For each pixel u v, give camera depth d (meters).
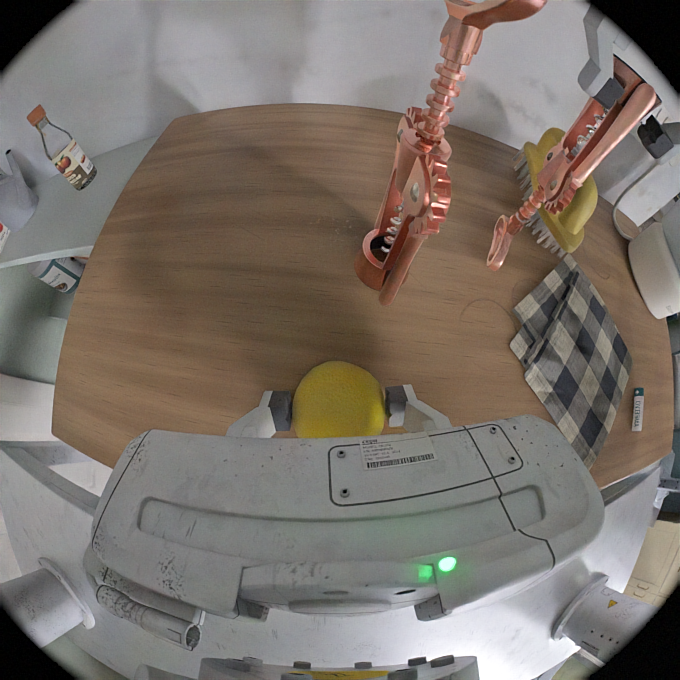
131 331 0.173
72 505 0.157
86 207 0.239
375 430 0.138
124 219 0.200
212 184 0.208
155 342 0.171
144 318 0.175
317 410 0.133
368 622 0.145
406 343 0.175
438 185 0.078
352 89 0.225
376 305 0.180
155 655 0.105
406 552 0.060
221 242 0.191
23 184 0.175
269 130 0.229
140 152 0.263
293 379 0.168
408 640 0.136
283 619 0.145
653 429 0.153
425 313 0.180
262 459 0.095
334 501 0.078
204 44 0.147
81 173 0.225
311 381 0.141
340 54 0.177
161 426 0.157
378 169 0.214
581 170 0.075
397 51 0.164
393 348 0.174
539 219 0.210
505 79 0.156
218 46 0.155
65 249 0.223
